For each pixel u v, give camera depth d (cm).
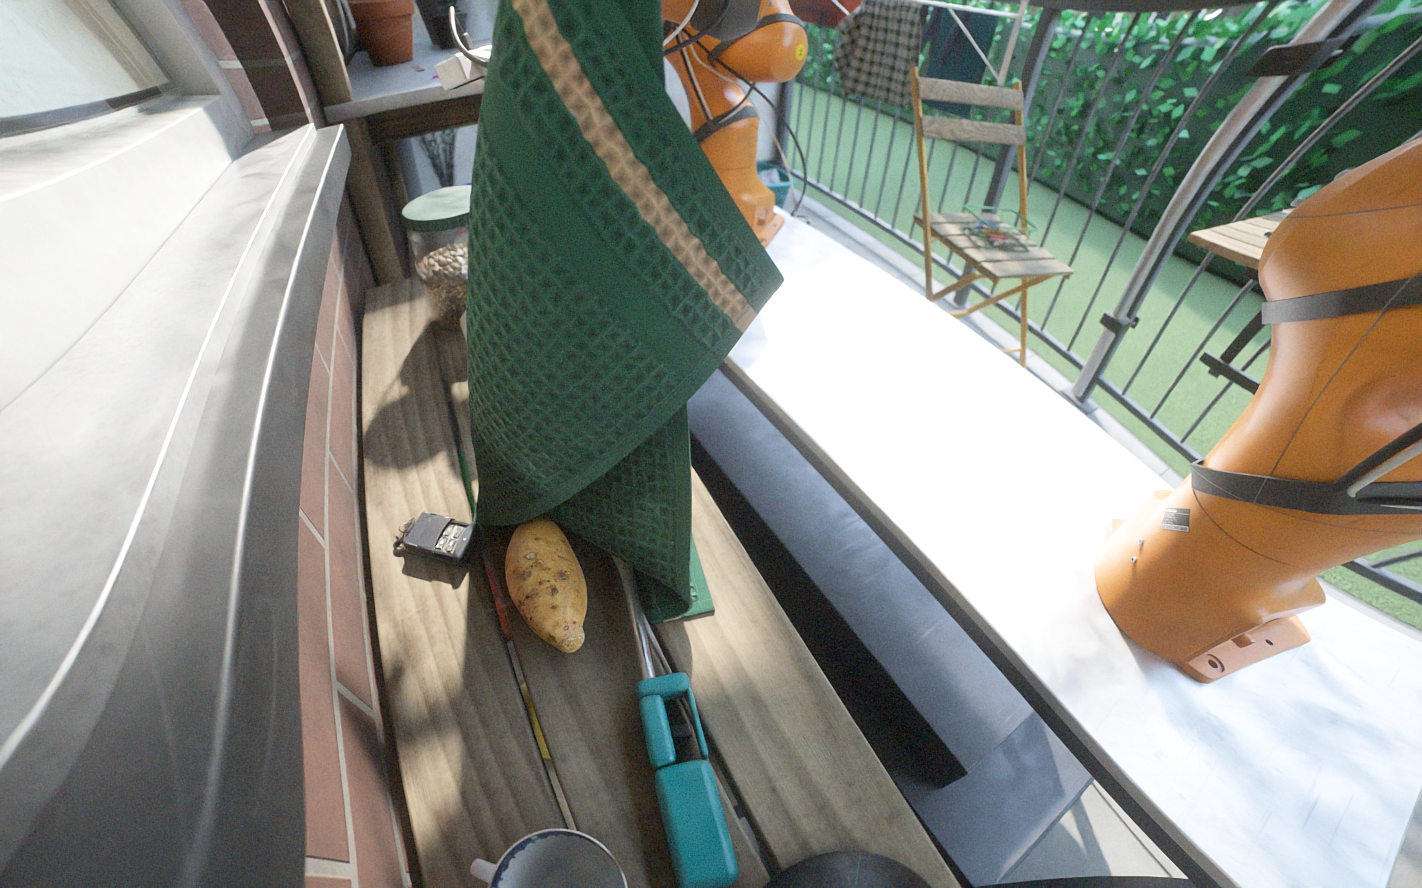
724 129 78.1
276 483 22.2
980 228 134.1
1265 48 214.0
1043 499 55.3
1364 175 26.9
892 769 73.9
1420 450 25.8
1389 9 191.6
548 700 34.2
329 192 48.2
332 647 30.9
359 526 45.8
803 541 90.9
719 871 25.6
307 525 33.5
